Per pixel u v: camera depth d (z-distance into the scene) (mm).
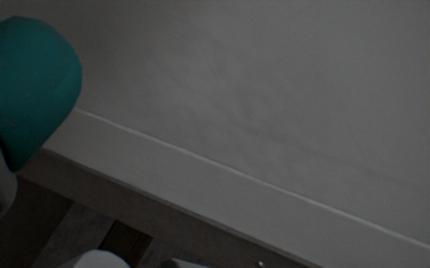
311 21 247
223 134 327
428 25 222
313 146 299
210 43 284
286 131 301
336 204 321
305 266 375
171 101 330
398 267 335
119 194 431
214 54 288
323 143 294
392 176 286
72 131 409
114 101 357
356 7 232
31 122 100
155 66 316
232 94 301
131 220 451
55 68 103
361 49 244
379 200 302
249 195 358
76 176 445
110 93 353
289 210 349
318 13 242
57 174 458
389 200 299
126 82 338
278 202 349
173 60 305
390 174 286
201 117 326
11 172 101
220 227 395
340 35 244
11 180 101
